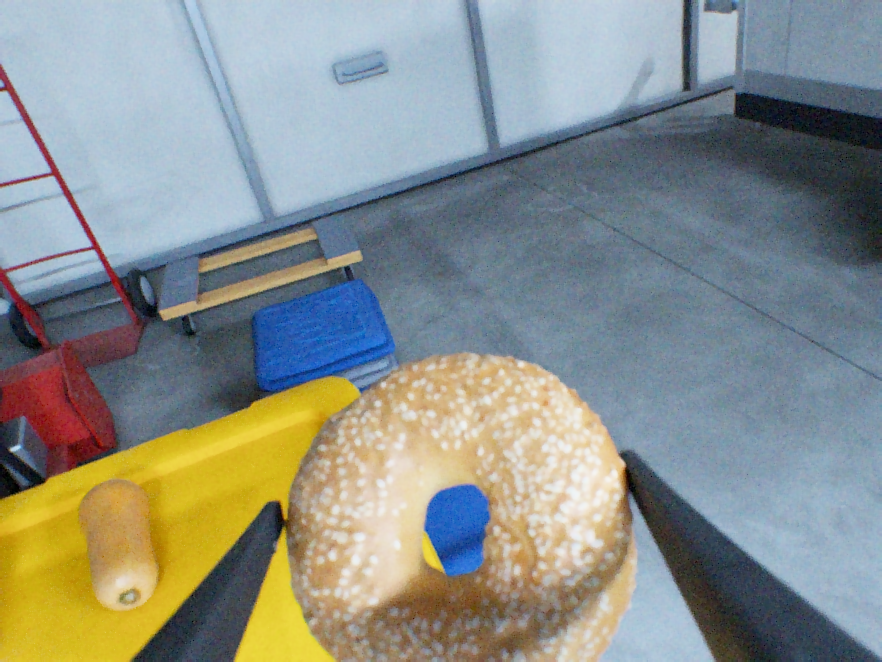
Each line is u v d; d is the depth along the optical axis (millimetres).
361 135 3196
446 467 164
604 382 1769
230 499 628
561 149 3450
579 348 1922
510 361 172
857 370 1619
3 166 2760
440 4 3045
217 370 2223
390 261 2691
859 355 1663
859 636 1090
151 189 2990
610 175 3010
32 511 650
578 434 156
